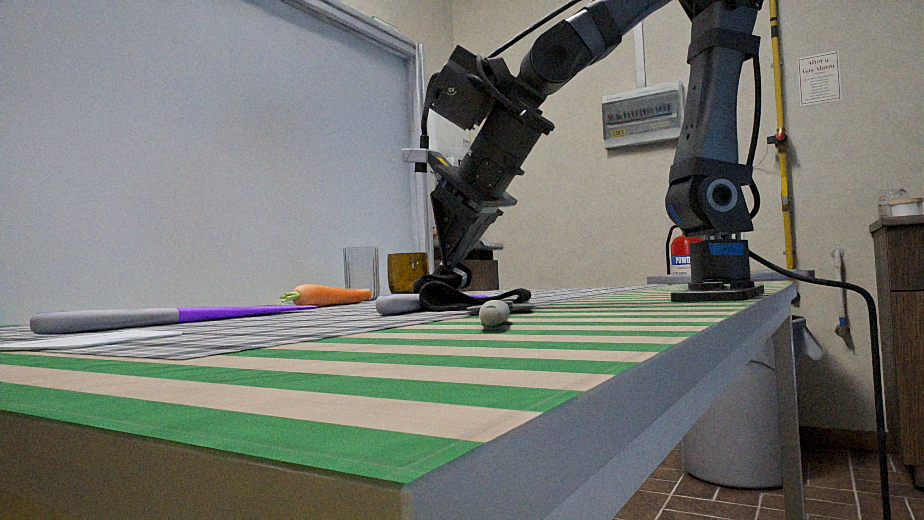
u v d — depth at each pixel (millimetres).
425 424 149
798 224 2514
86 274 885
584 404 181
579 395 181
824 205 2467
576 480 172
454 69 639
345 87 1387
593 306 626
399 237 1527
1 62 809
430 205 1582
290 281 1214
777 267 721
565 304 691
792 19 2532
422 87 1589
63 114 871
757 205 701
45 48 856
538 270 3118
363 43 1451
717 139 681
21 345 414
